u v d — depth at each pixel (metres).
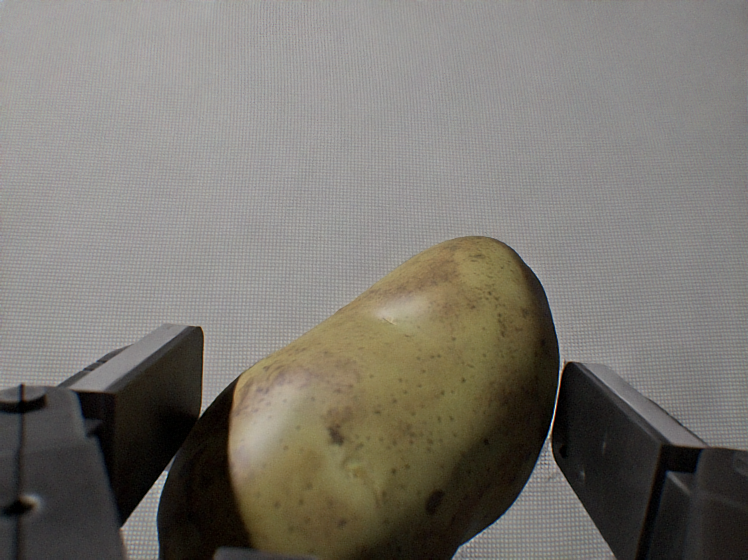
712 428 0.194
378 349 0.099
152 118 0.230
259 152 0.226
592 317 0.207
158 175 0.221
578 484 0.095
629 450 0.078
